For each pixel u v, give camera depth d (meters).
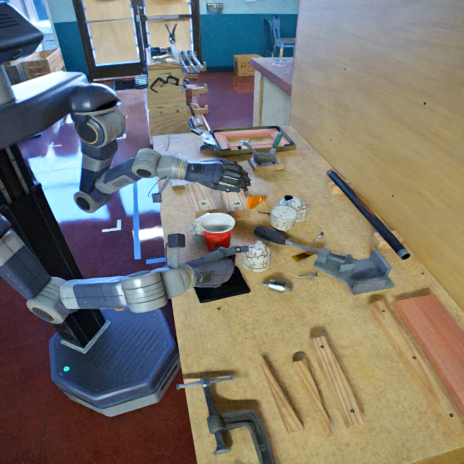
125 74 5.733
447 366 0.607
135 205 2.565
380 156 0.960
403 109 0.820
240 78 5.541
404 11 0.730
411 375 0.611
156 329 1.431
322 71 1.184
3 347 1.597
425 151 0.777
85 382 1.232
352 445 0.519
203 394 0.593
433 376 0.589
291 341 0.681
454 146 0.686
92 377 1.250
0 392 1.414
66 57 5.245
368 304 0.753
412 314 0.706
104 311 1.500
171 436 1.298
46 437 1.274
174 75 2.729
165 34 5.402
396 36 0.777
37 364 1.533
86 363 1.296
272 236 0.887
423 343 0.652
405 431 0.533
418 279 0.811
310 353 0.659
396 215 0.938
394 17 0.766
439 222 0.775
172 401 1.416
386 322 0.688
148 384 1.246
